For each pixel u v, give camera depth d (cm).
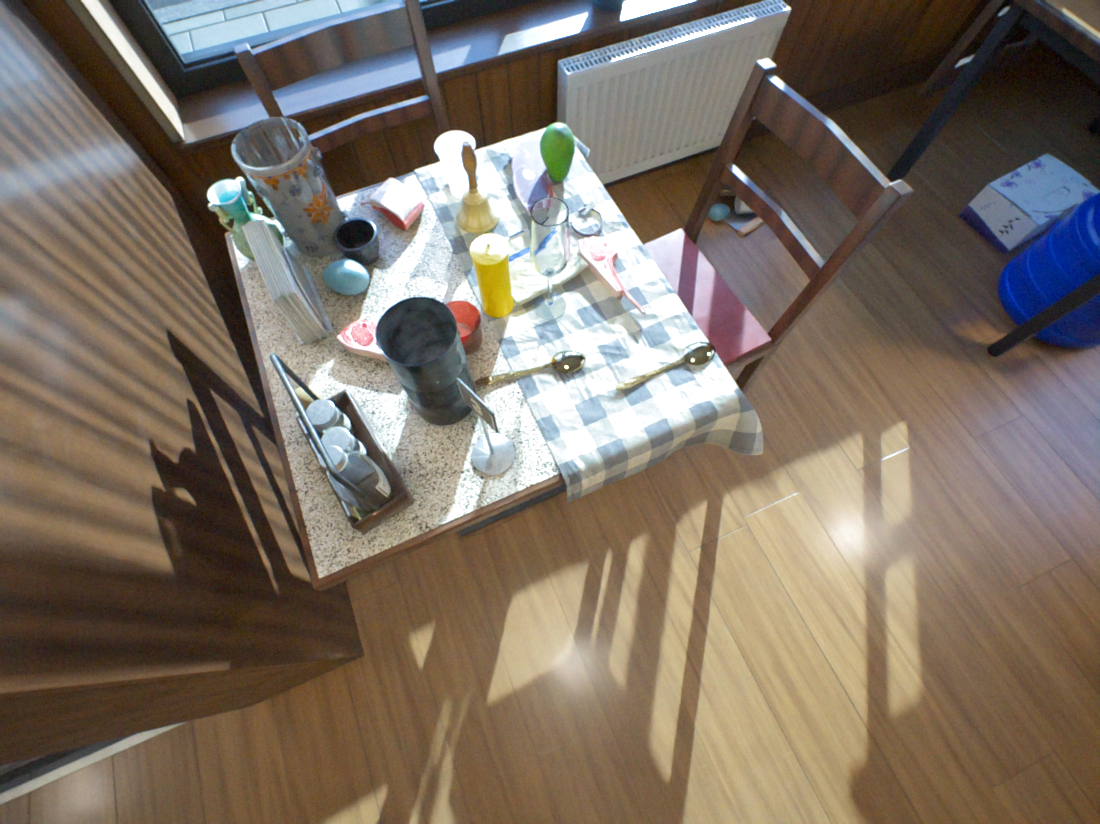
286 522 118.5
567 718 128.0
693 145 183.7
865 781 121.8
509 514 147.4
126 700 67.3
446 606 138.9
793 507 148.3
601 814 120.1
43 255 72.8
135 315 90.1
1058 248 153.3
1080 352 167.2
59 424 63.7
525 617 137.5
